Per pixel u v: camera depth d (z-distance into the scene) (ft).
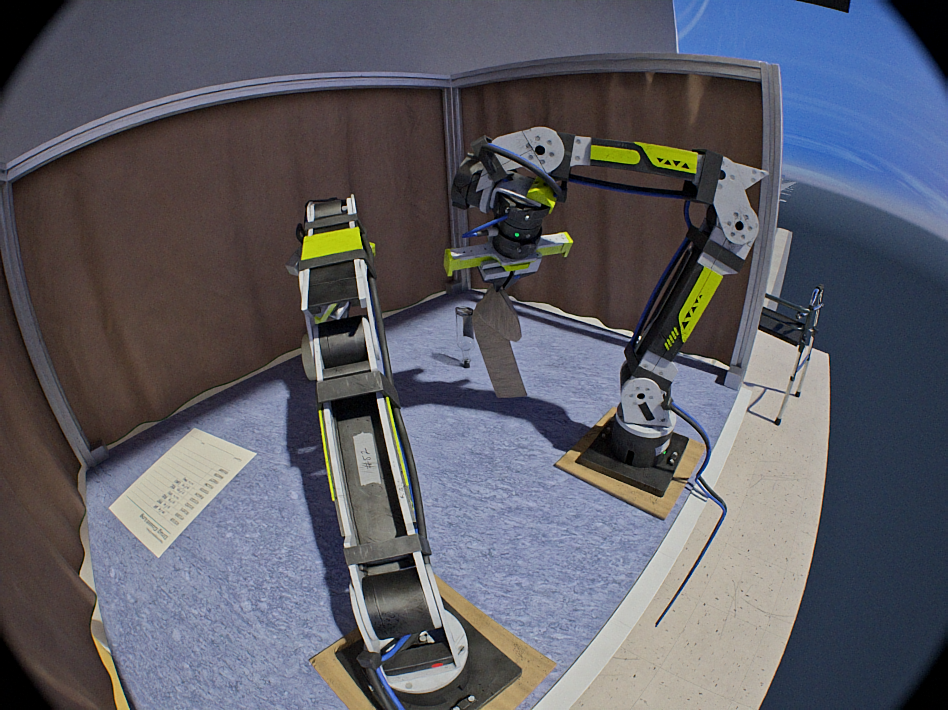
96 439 2.104
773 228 2.031
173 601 1.259
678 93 2.192
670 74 2.174
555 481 1.973
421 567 0.955
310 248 1.437
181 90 1.961
